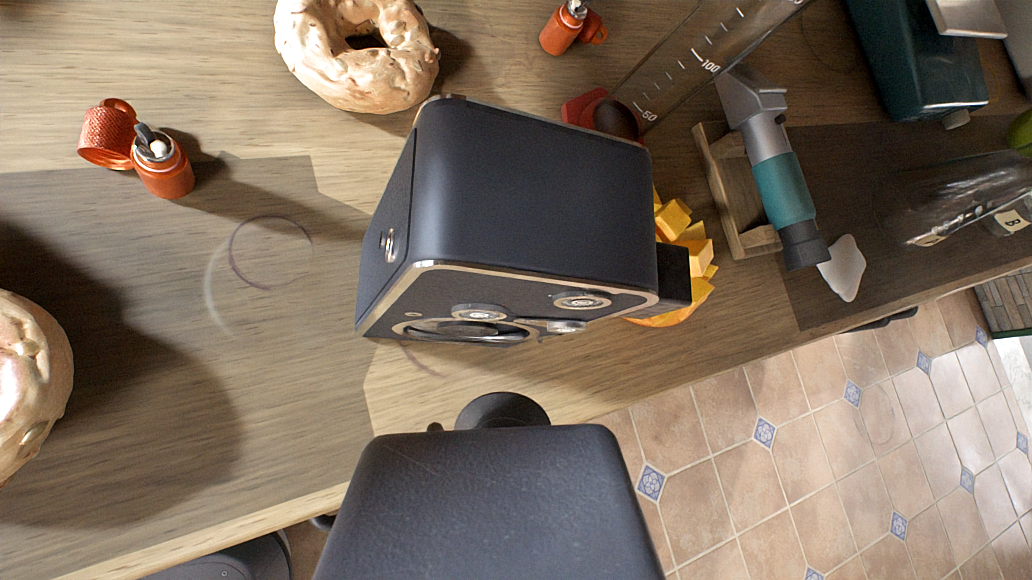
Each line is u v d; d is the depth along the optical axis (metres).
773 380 1.632
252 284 0.266
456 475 0.056
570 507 0.051
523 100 0.361
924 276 0.508
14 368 0.197
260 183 0.279
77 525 0.218
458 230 0.153
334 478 0.261
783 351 0.412
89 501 0.222
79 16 0.262
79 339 0.233
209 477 0.240
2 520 0.209
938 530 1.784
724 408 1.528
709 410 1.504
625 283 0.173
